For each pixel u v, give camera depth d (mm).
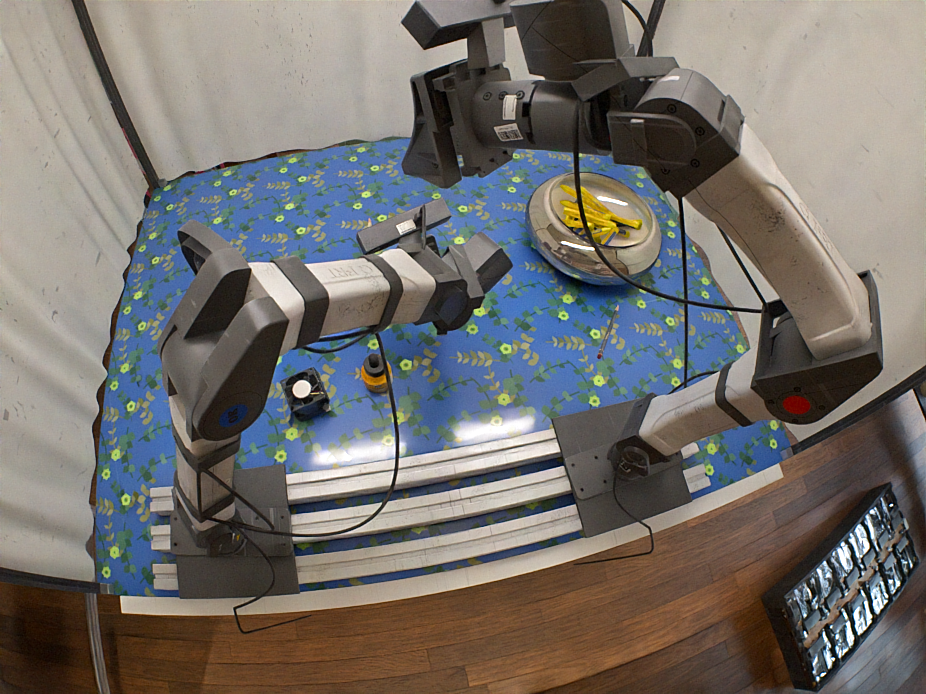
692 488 647
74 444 582
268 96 911
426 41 260
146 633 1152
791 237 239
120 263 829
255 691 1117
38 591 1120
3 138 407
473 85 316
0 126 394
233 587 529
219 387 282
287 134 1021
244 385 301
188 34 706
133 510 602
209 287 299
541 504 669
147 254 873
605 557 1442
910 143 379
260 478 615
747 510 1528
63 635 1057
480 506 625
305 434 702
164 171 972
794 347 318
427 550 595
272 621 1257
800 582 1228
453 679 1208
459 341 806
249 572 543
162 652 1128
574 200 970
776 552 1431
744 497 1556
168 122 875
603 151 290
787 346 325
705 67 787
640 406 566
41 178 526
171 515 560
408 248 464
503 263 539
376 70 916
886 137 423
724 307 378
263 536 563
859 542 1301
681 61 843
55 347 574
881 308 505
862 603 1157
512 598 1362
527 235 946
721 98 239
